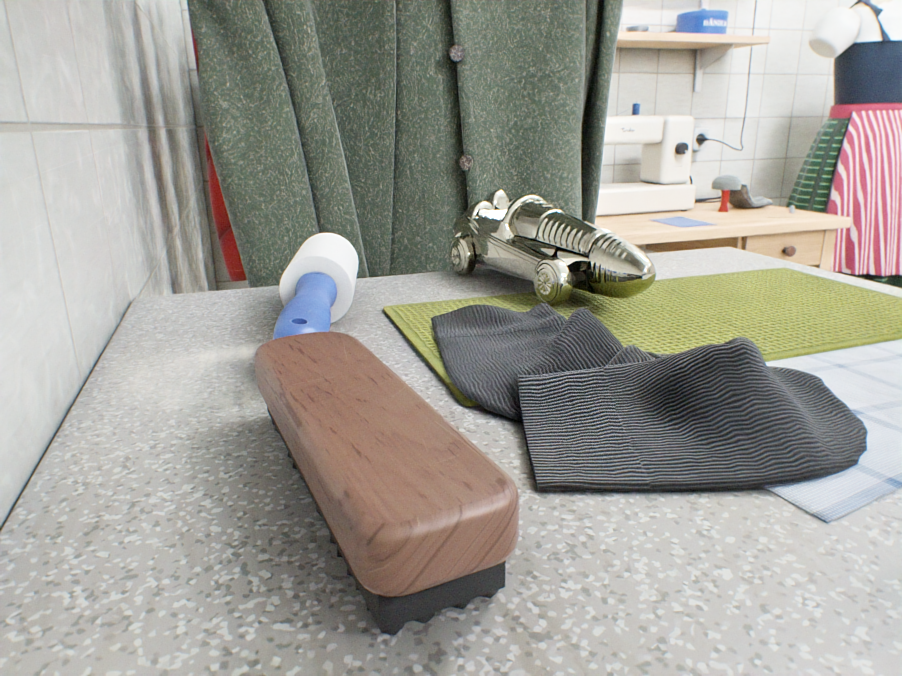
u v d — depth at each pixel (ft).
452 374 1.177
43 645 0.600
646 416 0.968
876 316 1.510
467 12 2.382
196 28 2.109
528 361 1.177
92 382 1.222
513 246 1.764
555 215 1.720
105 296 1.519
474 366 1.201
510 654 0.582
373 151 2.563
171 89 3.883
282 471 0.897
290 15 2.165
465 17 2.383
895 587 0.656
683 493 0.828
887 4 6.495
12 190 0.979
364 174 2.593
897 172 6.616
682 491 0.832
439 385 1.182
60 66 1.344
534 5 2.449
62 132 1.302
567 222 1.670
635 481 0.832
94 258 1.453
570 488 0.828
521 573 0.686
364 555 0.557
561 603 0.642
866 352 1.305
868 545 0.721
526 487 0.847
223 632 0.612
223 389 1.180
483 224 1.900
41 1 1.255
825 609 0.628
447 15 2.401
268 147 2.258
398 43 2.411
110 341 1.460
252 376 1.239
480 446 0.957
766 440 0.874
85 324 1.312
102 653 0.590
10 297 0.922
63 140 1.303
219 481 0.874
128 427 1.036
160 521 0.787
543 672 0.562
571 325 1.197
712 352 0.972
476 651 0.586
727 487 0.822
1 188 0.934
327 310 1.303
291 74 2.235
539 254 1.695
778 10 7.540
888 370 1.211
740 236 6.218
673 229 5.853
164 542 0.747
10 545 0.746
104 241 1.576
